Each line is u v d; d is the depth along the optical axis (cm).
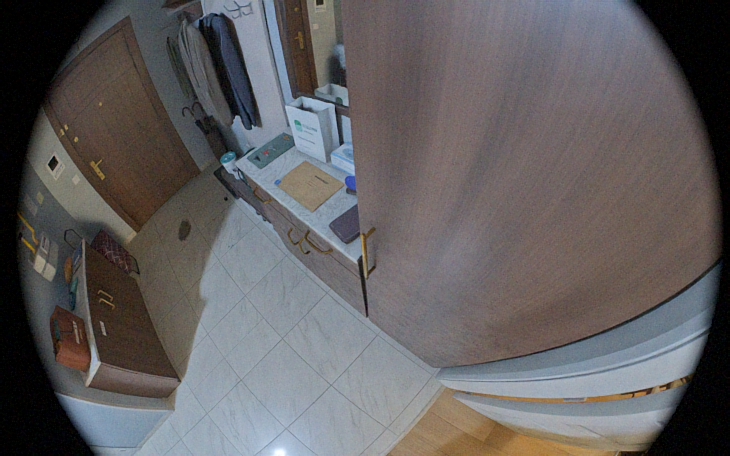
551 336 33.2
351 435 112.7
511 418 74.1
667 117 5.5
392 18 17.2
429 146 27.3
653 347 12.5
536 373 41.4
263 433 109.5
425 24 16.0
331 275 123.6
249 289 166.1
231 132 203.0
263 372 133.7
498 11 11.1
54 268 51.2
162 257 180.3
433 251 42.8
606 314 21.0
